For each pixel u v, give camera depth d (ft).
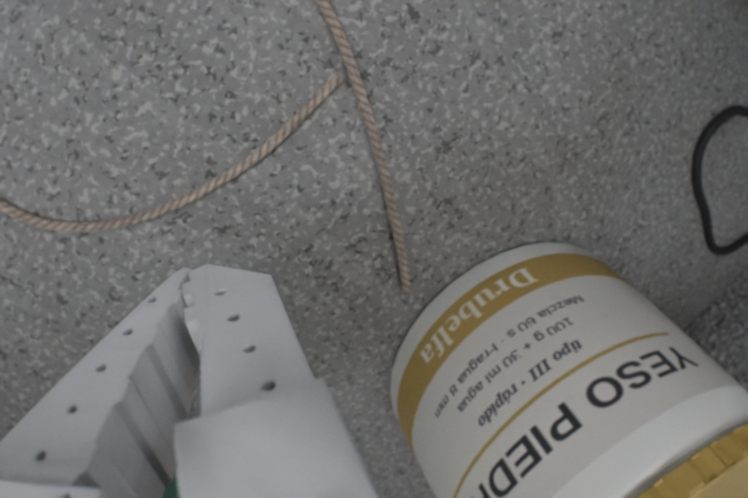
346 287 0.831
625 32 0.767
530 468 0.611
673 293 1.116
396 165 0.760
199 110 0.638
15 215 0.600
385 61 0.683
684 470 0.497
